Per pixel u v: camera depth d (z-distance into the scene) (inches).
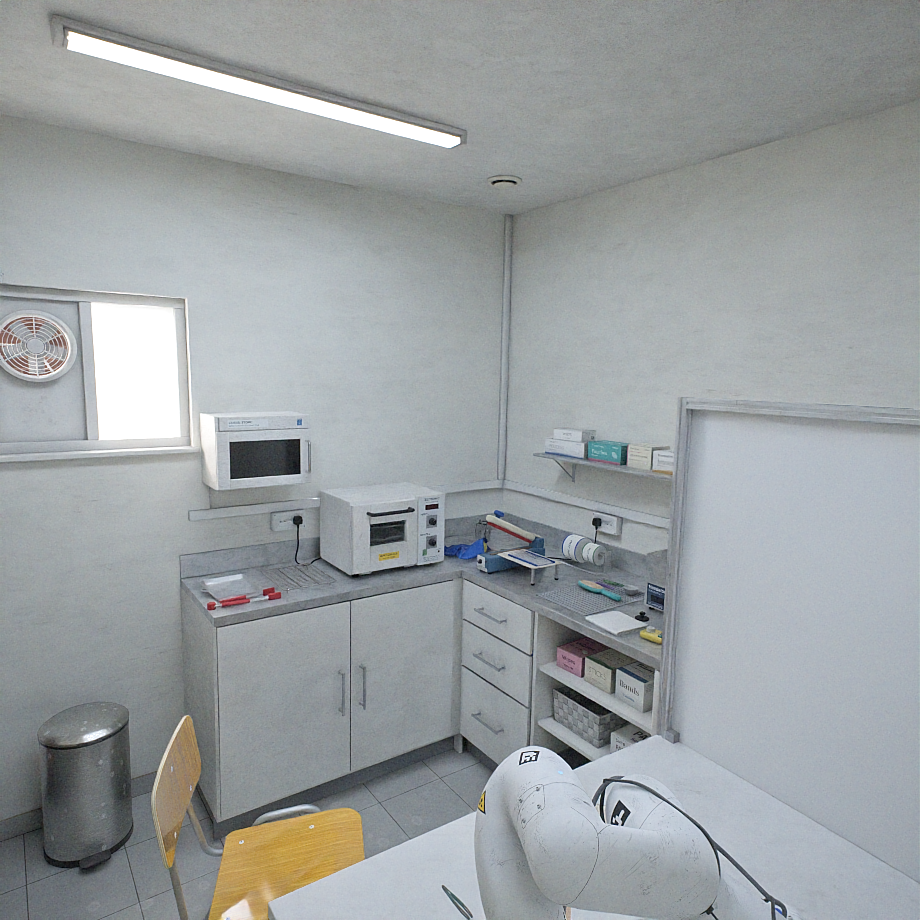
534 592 105.97
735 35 63.77
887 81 73.58
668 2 58.27
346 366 121.58
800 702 63.01
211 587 105.17
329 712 105.51
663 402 109.95
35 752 101.14
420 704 115.62
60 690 101.89
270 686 99.21
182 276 103.99
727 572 68.55
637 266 112.62
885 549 55.98
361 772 113.51
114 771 96.38
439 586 114.69
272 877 69.33
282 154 101.77
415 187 118.38
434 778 115.61
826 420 59.30
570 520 129.84
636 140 92.40
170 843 62.09
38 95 82.38
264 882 68.77
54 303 97.16
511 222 137.58
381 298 123.85
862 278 84.17
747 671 67.41
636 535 116.48
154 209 100.66
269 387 113.96
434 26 62.85
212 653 94.78
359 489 119.72
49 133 92.37
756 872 56.10
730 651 68.88
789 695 63.87
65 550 99.76
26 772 100.84
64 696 102.31
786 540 63.06
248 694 97.41
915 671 54.77
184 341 106.80
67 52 70.65
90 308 98.94
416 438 132.15
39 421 97.95
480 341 138.03
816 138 87.77
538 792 27.05
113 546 103.36
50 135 92.46
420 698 115.46
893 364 81.92
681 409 70.85
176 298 105.36
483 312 137.52
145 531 105.68
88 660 103.51
